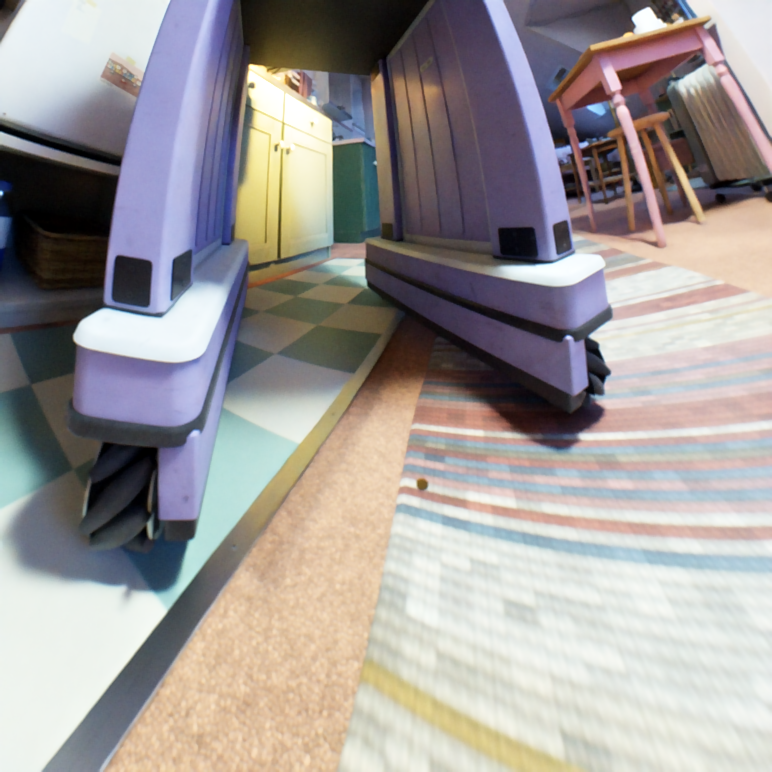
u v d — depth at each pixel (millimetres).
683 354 146
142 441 83
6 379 144
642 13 788
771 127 393
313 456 152
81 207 718
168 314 172
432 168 604
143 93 258
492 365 237
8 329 227
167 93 265
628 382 150
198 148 319
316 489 116
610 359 196
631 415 113
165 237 200
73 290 381
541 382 169
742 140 524
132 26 673
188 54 292
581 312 179
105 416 86
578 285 195
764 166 431
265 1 707
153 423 93
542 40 3017
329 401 244
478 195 442
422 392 246
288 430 188
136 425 88
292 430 189
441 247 508
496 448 133
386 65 956
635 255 492
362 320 533
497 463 117
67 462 92
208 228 449
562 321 181
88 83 528
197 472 82
